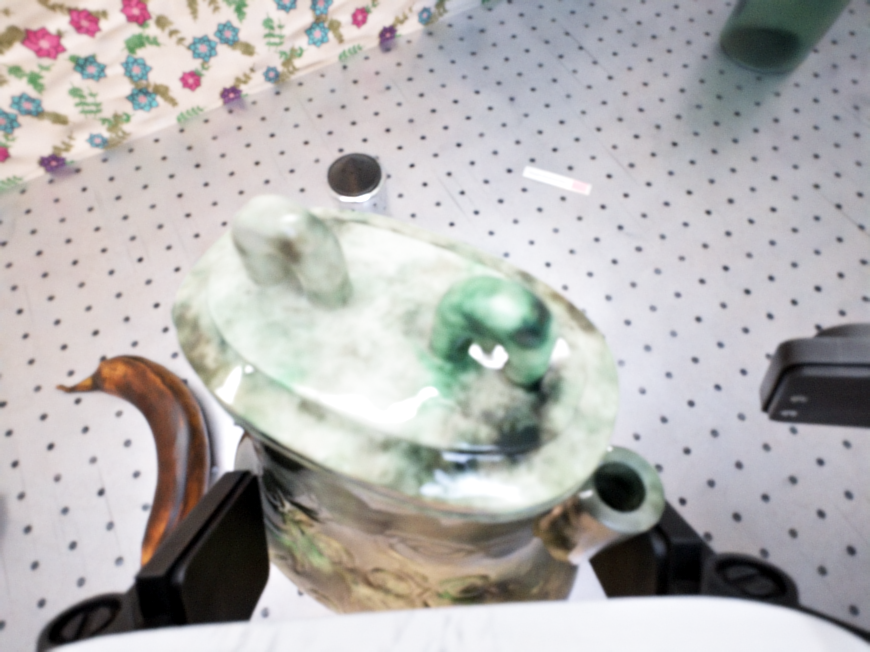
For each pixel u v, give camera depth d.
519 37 0.508
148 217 0.428
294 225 0.054
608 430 0.060
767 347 0.368
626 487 0.083
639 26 0.511
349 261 0.069
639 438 0.346
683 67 0.486
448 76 0.488
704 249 0.403
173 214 0.428
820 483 0.329
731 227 0.411
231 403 0.060
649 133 0.453
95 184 0.443
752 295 0.385
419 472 0.056
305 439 0.058
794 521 0.320
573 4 0.526
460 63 0.495
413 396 0.058
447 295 0.053
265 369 0.059
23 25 0.354
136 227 0.424
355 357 0.061
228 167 0.448
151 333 0.384
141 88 0.429
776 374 0.092
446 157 0.447
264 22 0.434
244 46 0.442
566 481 0.056
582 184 0.431
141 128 0.459
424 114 0.469
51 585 0.315
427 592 0.107
